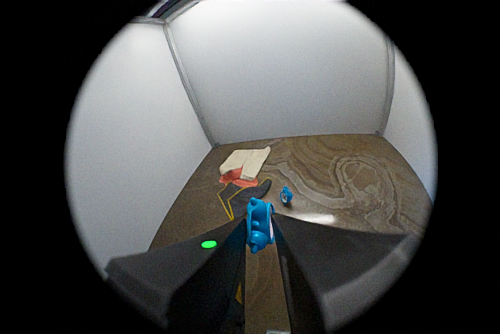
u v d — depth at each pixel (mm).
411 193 165
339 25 182
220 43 370
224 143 813
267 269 218
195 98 601
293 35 297
